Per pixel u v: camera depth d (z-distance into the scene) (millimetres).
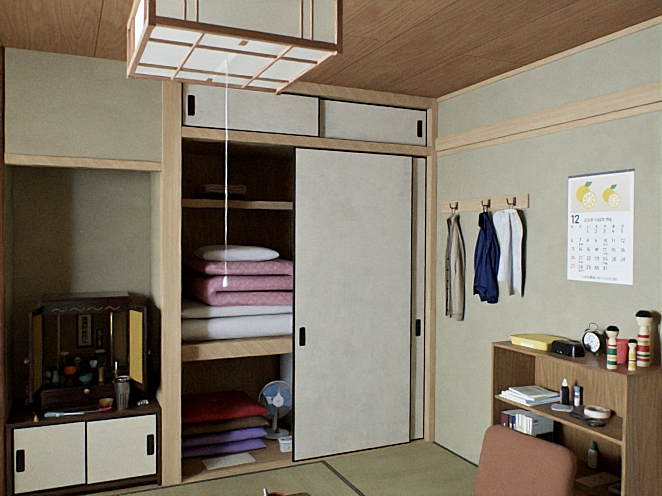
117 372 3423
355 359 3836
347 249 3798
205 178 4307
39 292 3520
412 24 2637
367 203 3853
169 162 3292
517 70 3306
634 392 2345
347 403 3817
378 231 3891
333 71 3395
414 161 4034
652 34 2551
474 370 3680
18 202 3465
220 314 3612
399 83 3650
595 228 2831
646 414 2377
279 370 4575
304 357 3685
